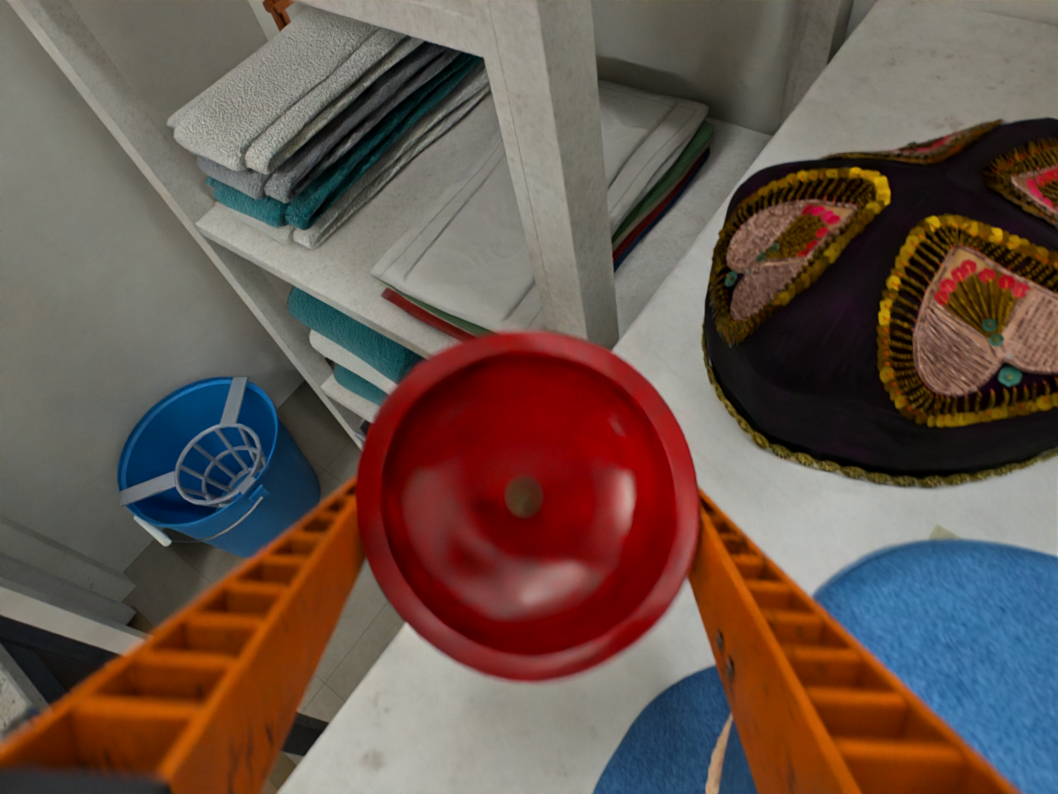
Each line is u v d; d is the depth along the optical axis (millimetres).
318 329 910
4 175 965
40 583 1164
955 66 506
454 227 641
